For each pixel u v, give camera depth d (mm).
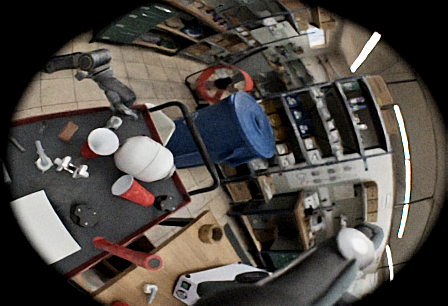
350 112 1477
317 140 2077
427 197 1633
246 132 1224
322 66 4385
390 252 3397
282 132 2079
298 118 1726
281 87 5183
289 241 2446
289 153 2002
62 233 269
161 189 623
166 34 1933
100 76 365
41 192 261
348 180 2073
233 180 2472
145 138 474
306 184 2294
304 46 3528
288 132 2186
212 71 2120
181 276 474
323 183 2195
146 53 1754
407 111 1957
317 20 1864
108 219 427
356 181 2030
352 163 1957
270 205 2655
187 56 2512
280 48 3324
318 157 1796
